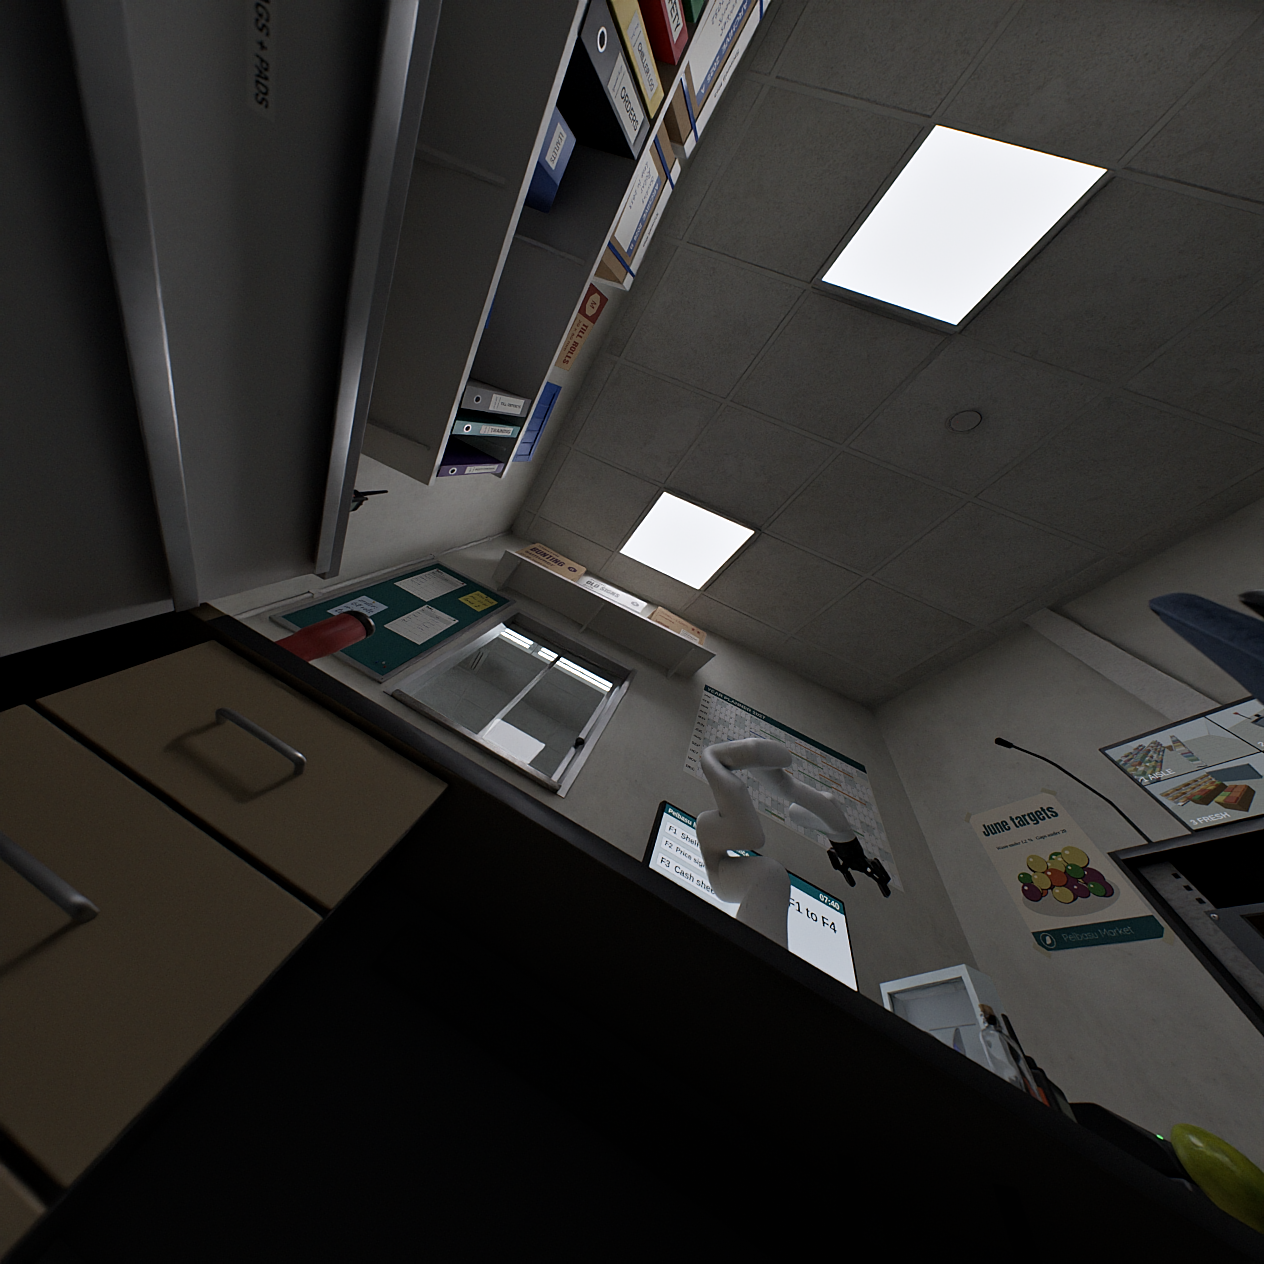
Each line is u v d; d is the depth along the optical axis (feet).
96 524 1.255
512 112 2.300
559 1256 1.692
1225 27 3.403
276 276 1.189
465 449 4.425
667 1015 1.936
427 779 1.603
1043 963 3.370
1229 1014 2.553
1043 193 4.054
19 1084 0.796
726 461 6.357
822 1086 1.686
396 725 1.710
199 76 0.856
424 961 2.112
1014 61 3.838
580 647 5.906
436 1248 1.615
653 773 4.301
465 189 2.558
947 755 5.459
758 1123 2.143
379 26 1.011
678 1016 1.895
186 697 1.548
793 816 3.548
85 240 0.883
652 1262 1.755
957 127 4.057
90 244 0.891
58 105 0.757
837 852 3.484
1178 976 2.800
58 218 0.838
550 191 2.865
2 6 0.664
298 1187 1.623
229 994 0.980
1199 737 2.953
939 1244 1.898
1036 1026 3.162
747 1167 1.896
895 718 6.731
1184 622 0.925
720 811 2.992
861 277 4.798
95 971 0.940
